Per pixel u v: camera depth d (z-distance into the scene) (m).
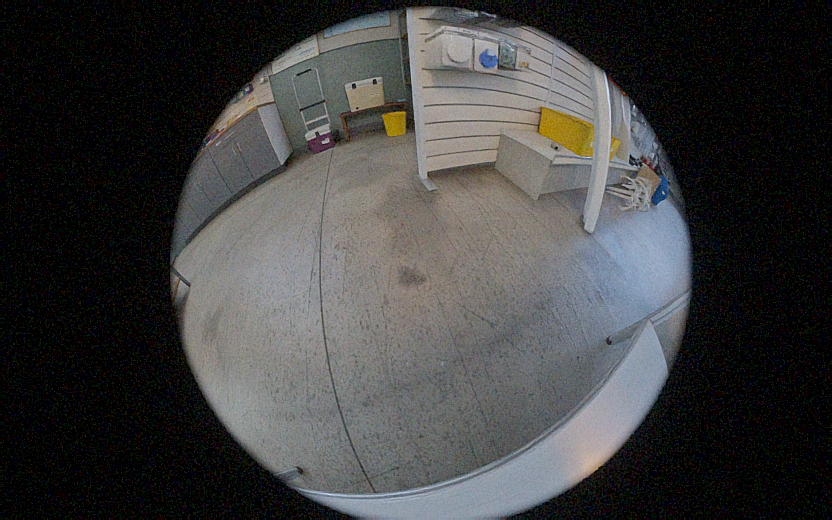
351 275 0.674
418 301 0.607
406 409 0.416
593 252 0.702
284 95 1.053
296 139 1.606
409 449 0.345
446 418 0.399
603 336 0.477
